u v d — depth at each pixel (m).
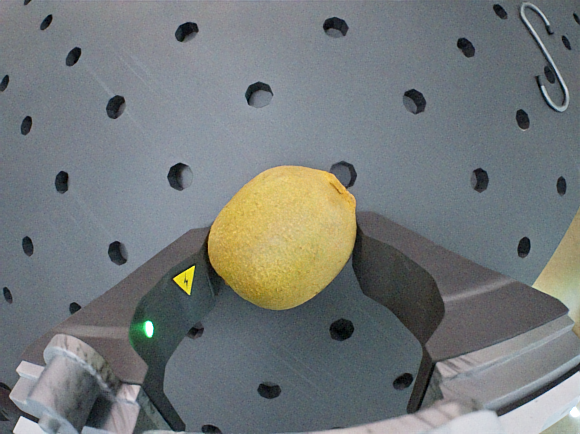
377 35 0.130
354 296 0.139
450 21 0.129
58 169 0.131
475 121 0.134
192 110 0.131
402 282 0.091
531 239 0.140
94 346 0.058
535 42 0.130
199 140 0.132
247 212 0.096
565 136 0.135
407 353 0.143
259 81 0.131
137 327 0.070
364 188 0.136
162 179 0.133
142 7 0.125
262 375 0.142
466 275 0.073
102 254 0.135
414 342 0.142
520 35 0.130
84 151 0.131
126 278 0.087
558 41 0.130
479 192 0.138
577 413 1.093
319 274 0.099
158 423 0.051
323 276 0.101
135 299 0.076
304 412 0.145
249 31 0.128
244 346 0.140
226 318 0.139
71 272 0.136
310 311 0.140
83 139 0.130
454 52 0.131
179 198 0.134
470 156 0.135
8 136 0.128
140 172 0.133
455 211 0.137
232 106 0.131
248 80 0.131
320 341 0.141
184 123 0.131
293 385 0.143
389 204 0.136
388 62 0.131
